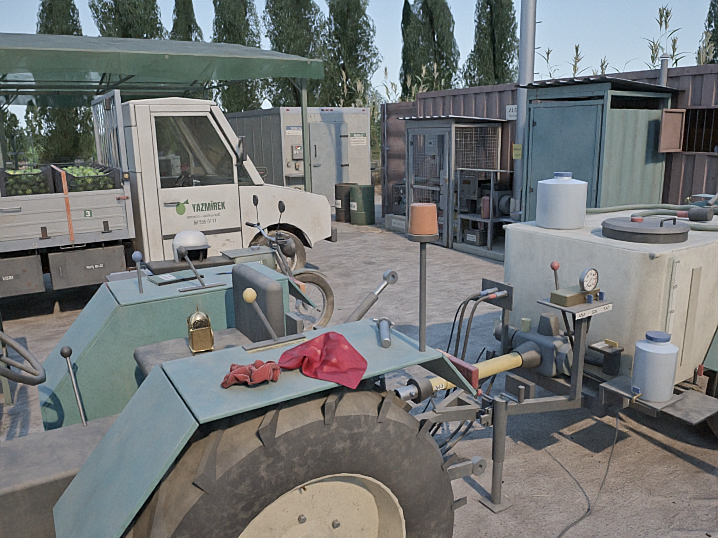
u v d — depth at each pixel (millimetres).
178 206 5924
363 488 1781
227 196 6182
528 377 3167
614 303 2799
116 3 16937
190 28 18082
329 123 13500
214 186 6085
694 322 2844
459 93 9681
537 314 3245
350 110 13815
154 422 1418
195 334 1986
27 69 7209
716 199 3731
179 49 9072
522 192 7115
